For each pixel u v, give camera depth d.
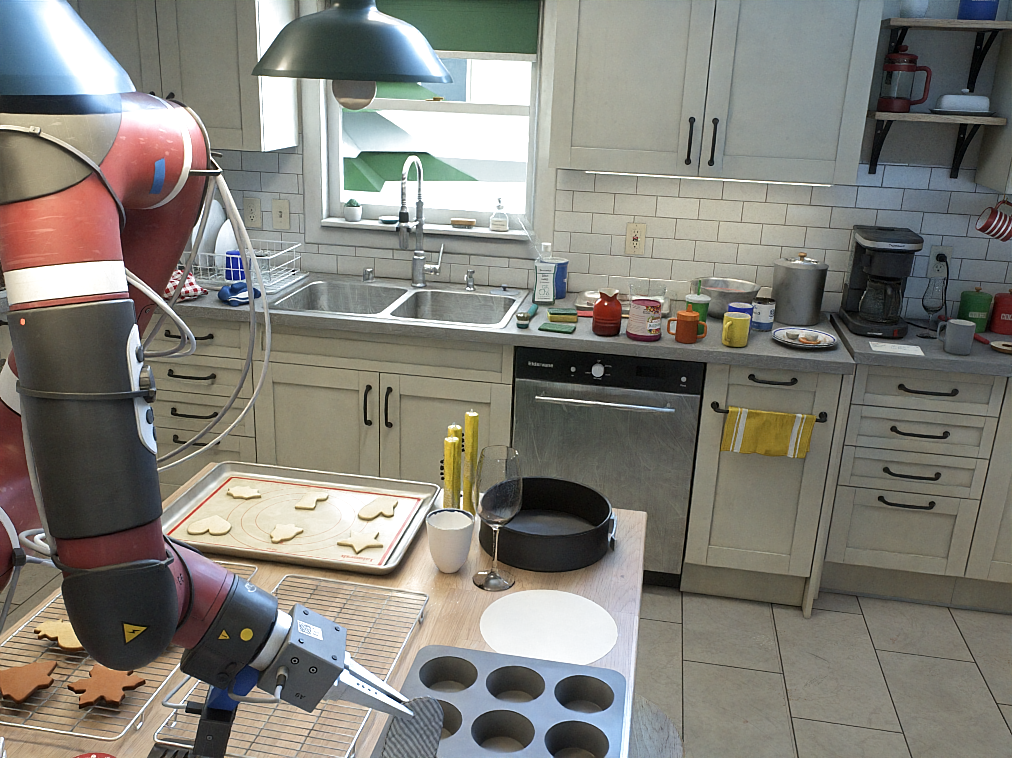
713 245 3.365
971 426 2.940
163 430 3.323
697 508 3.046
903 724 2.599
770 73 2.852
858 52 2.784
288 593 1.454
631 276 3.453
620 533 1.686
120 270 0.741
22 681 1.185
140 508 0.742
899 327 3.030
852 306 3.195
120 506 0.731
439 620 1.399
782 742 2.510
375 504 1.734
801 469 2.951
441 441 3.147
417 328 2.987
